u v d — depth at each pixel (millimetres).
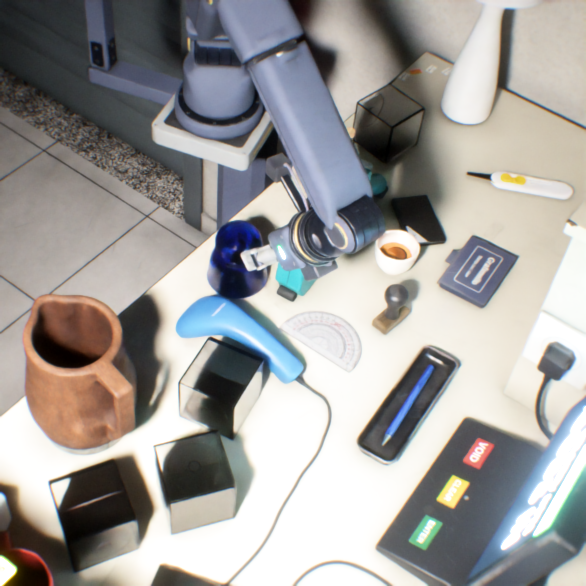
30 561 971
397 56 1810
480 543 1064
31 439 1145
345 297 1324
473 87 1524
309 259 1088
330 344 1270
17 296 2417
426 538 1070
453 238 1412
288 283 1289
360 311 1310
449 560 1050
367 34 1823
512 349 1286
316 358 1253
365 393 1223
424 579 1052
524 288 1359
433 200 1461
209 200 2505
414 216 1422
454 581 1033
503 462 1137
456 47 1712
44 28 2704
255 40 958
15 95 2910
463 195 1473
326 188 981
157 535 1078
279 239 1101
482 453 1147
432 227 1410
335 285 1337
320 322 1292
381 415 1196
